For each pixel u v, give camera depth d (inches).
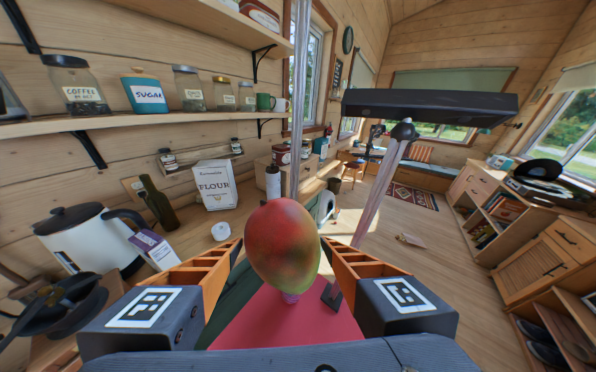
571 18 55.26
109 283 10.93
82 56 13.00
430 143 109.67
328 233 65.12
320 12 37.51
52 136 13.19
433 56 90.74
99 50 13.75
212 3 14.61
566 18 56.07
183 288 2.54
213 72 23.58
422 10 85.09
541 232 36.31
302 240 4.66
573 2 53.33
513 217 50.03
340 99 60.29
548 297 31.15
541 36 62.58
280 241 4.37
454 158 103.94
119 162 18.19
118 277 11.41
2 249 12.30
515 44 68.83
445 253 56.95
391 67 106.57
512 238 43.41
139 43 15.91
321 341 13.39
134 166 19.59
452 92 5.33
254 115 24.44
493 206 54.43
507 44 70.53
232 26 18.65
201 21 17.34
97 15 12.72
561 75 55.75
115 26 13.96
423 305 2.25
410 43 94.95
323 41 48.74
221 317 20.76
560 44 59.96
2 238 12.16
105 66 14.51
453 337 2.18
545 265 32.75
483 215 59.75
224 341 13.06
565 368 26.45
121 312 2.00
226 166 22.17
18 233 12.97
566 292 28.60
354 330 14.17
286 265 4.31
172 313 2.06
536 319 33.91
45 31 10.71
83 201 16.53
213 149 27.76
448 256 55.70
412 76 100.53
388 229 68.49
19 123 8.63
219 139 28.53
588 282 26.46
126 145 18.22
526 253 38.51
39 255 14.59
